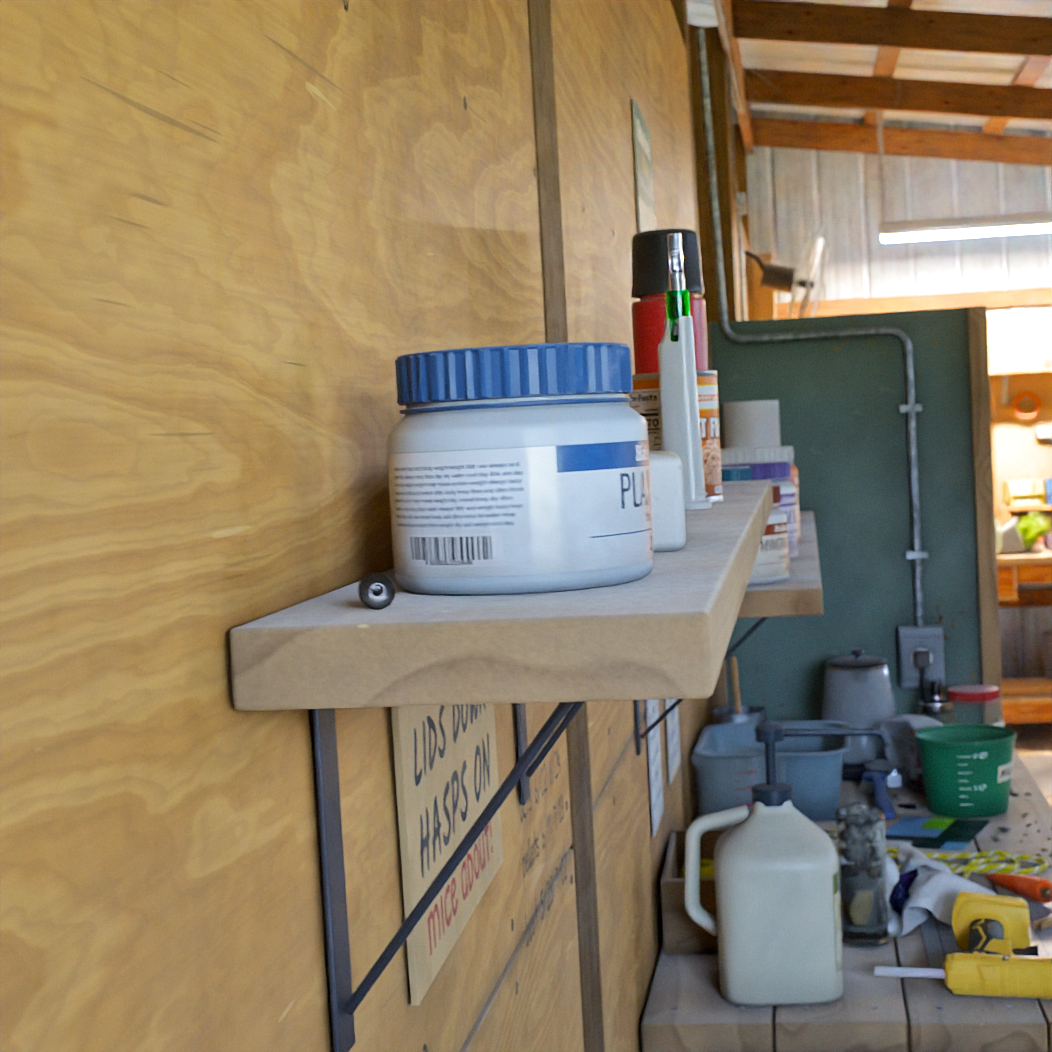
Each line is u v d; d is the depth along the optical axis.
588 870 1.663
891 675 3.590
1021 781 3.201
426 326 1.055
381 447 0.929
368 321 0.913
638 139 2.521
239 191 0.709
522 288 1.430
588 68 1.968
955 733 3.069
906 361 3.522
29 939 0.491
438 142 1.115
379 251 0.944
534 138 1.535
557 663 0.640
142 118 0.606
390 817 0.912
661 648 0.633
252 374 0.716
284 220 0.770
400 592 0.774
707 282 6.360
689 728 3.071
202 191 0.664
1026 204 8.618
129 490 0.580
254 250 0.725
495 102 1.339
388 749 0.914
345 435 0.857
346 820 0.827
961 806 2.931
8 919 0.479
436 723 1.001
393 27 1.001
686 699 3.030
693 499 1.354
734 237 6.499
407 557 0.752
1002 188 8.651
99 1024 0.535
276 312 0.752
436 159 1.106
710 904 2.264
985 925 2.151
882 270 8.754
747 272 7.498
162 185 0.622
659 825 2.419
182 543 0.627
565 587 0.729
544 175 1.577
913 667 3.537
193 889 0.622
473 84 1.249
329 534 0.820
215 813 0.648
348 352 0.870
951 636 3.566
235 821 0.670
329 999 0.785
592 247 1.927
